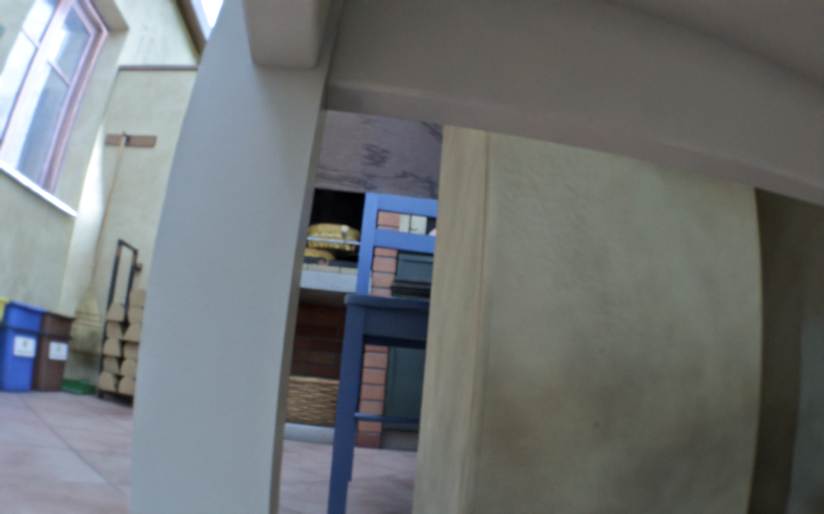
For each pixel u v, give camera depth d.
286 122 0.131
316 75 0.134
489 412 0.412
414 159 1.019
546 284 0.440
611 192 0.466
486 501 0.394
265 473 0.113
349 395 0.983
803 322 0.552
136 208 2.722
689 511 0.404
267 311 0.121
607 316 0.439
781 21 0.149
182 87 2.911
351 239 2.461
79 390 2.307
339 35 0.146
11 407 1.360
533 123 0.155
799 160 0.165
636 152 0.165
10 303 1.669
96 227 2.672
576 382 0.423
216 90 0.130
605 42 0.160
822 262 0.528
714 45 0.170
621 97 0.156
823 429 0.474
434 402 0.597
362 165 1.068
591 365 0.428
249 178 0.126
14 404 1.429
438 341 0.622
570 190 0.462
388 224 2.233
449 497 0.439
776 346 0.601
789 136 0.167
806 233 0.563
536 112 0.150
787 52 0.166
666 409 0.425
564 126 0.154
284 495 1.089
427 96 0.146
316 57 0.131
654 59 0.162
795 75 0.177
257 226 0.124
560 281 0.442
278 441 0.129
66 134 2.678
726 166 0.164
